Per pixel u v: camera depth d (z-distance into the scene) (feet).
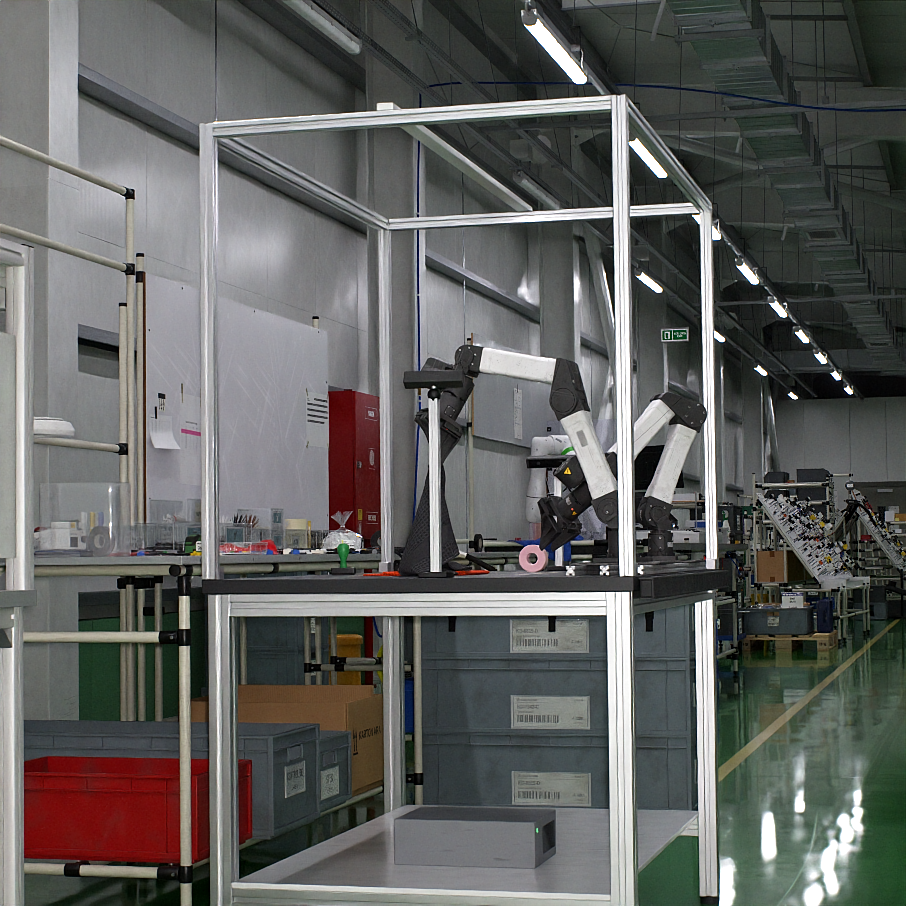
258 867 19.543
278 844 21.085
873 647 61.140
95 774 16.677
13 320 12.548
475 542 29.467
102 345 35.129
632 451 13.298
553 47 38.060
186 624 16.339
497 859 14.397
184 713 16.297
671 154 15.355
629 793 13.204
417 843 14.553
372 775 21.484
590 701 23.288
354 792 20.980
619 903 13.190
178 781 16.524
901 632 71.624
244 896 13.850
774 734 32.916
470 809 15.099
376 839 15.897
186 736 16.290
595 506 14.613
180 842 16.271
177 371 25.229
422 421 14.955
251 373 27.796
